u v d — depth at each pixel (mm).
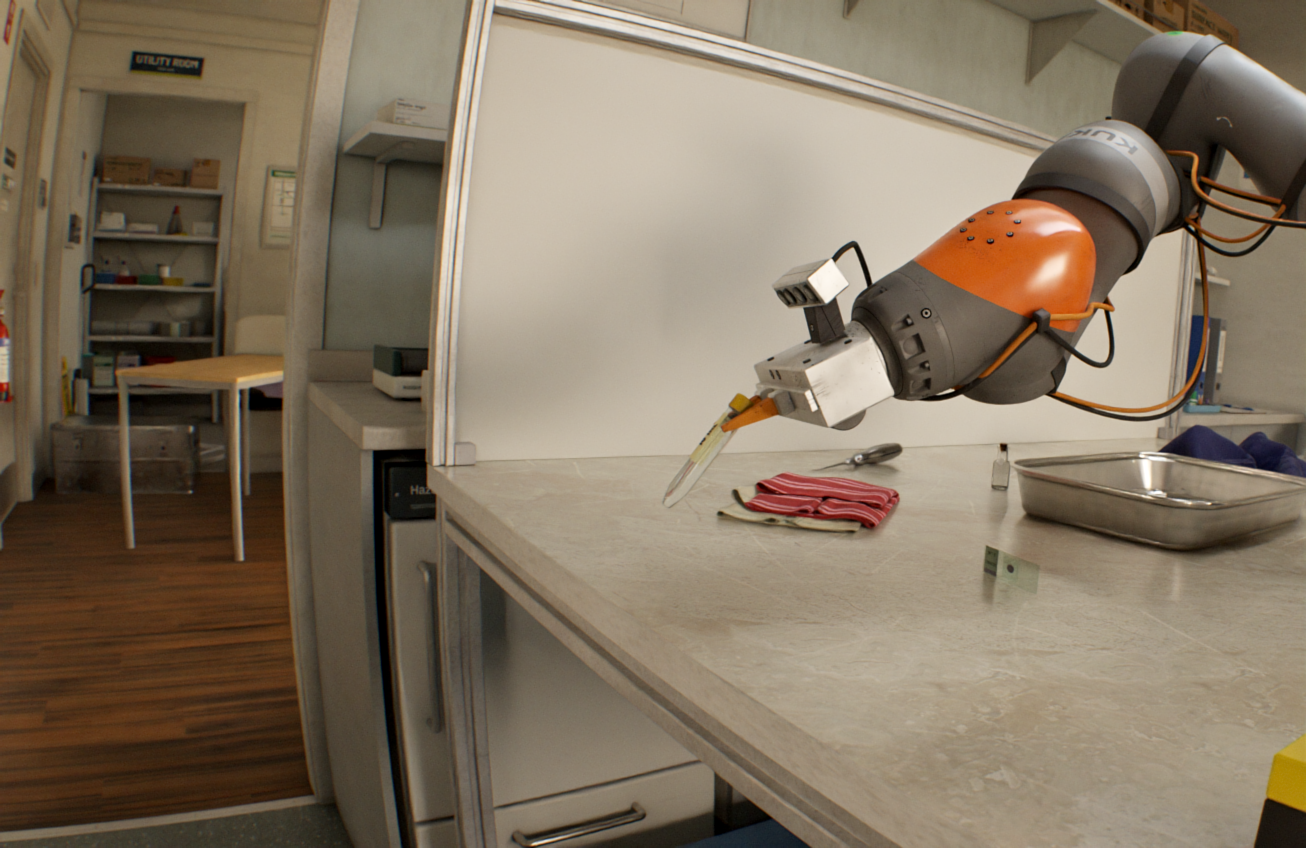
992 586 799
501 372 1140
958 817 400
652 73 1227
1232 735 508
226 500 3770
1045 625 700
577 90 1154
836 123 1462
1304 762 355
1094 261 747
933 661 603
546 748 1331
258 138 4197
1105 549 977
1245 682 597
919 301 690
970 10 2651
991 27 2724
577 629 750
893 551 894
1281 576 905
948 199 1656
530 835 1319
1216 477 1316
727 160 1335
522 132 1111
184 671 1997
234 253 4197
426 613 1139
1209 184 934
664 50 1233
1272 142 882
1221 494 1303
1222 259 3413
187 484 3759
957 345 698
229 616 2437
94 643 1991
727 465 1299
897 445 1464
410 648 1163
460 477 1019
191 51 3814
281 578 2877
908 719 506
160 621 2265
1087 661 624
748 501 1003
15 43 2237
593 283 1216
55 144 3350
